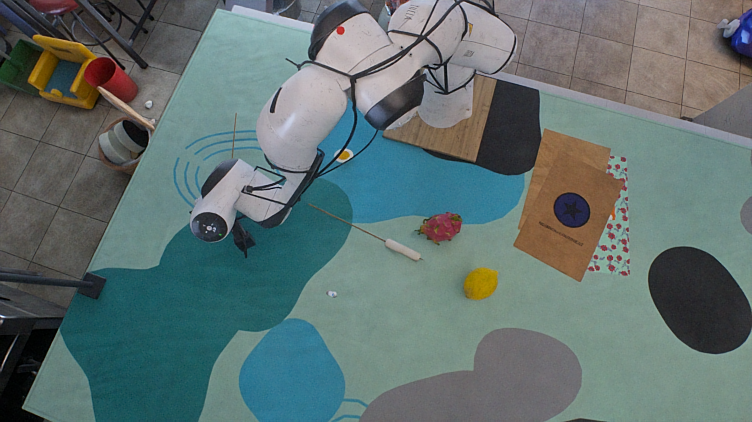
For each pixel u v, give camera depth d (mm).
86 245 1933
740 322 996
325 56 597
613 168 1114
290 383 987
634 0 2238
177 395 985
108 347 1020
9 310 1103
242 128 1178
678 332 994
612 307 1015
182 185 1135
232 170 790
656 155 1123
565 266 1044
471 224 1083
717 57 2127
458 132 1143
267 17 1286
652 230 1066
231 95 1209
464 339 1004
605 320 1007
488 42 766
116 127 1845
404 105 599
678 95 2070
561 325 1007
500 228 1078
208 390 987
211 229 775
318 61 600
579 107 1169
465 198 1103
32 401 988
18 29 2297
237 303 1042
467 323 1015
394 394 974
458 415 958
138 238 1096
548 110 1169
